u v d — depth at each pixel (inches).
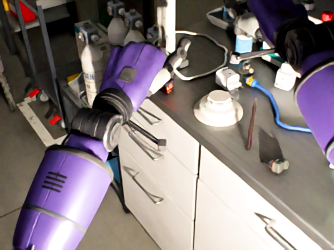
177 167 50.10
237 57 30.75
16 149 92.81
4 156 91.13
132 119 56.19
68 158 30.10
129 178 66.86
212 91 44.33
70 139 32.35
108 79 37.46
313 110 26.06
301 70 28.62
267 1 36.36
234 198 41.67
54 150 30.83
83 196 29.58
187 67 51.88
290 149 40.03
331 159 25.47
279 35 32.02
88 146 31.70
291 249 36.78
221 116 42.86
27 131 97.56
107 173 31.44
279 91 47.48
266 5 35.78
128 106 35.41
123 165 66.87
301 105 27.47
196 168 46.54
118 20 77.57
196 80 49.59
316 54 27.66
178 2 82.25
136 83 36.90
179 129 45.89
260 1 36.28
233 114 43.39
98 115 33.08
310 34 28.42
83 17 128.97
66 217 28.66
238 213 42.14
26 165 88.83
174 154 49.40
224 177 41.73
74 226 29.00
